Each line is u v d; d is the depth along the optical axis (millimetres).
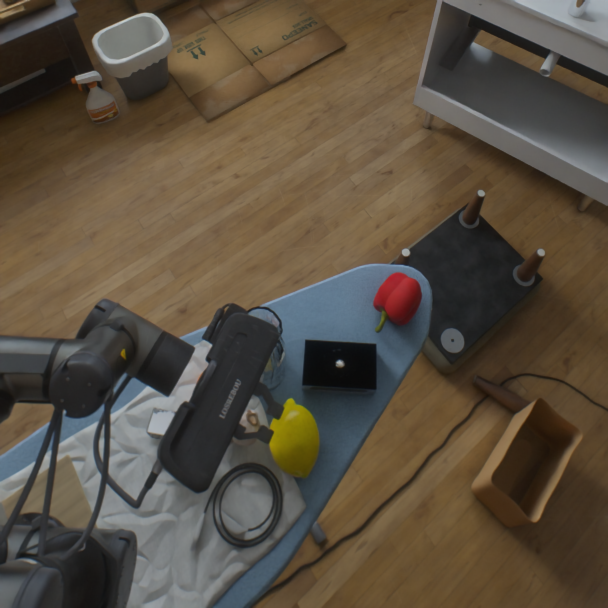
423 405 1755
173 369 733
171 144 2301
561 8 1668
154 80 2387
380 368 1015
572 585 1506
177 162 2250
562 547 1555
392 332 1055
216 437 720
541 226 2144
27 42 2092
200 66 2547
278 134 2352
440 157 2315
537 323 1922
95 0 2797
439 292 1842
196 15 2738
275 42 2647
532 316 1936
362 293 1097
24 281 1939
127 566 703
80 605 623
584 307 1962
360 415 968
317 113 2427
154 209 2122
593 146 2166
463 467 1659
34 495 870
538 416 1649
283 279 1979
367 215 2143
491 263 1909
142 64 2239
